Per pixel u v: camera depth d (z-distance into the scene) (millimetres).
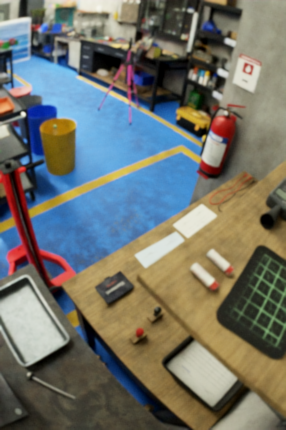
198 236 418
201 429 500
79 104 3582
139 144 2917
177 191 2406
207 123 3100
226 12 2598
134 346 694
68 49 5054
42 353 546
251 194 520
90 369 541
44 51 5810
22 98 2619
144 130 3180
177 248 395
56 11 5470
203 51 3129
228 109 1292
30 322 602
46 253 1642
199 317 315
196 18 2703
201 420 524
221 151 1419
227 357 274
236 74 1250
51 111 2506
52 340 579
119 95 3997
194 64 3233
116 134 3023
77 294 795
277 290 350
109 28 4413
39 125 2286
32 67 5163
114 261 910
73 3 4692
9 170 805
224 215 462
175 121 3505
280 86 1084
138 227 2034
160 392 591
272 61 1046
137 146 2880
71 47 4562
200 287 349
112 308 779
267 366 262
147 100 3567
